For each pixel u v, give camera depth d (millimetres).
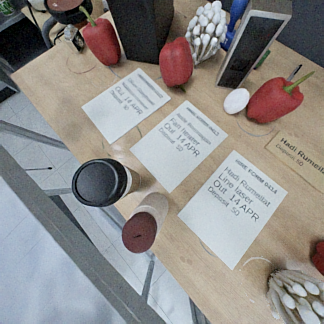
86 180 108
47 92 264
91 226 1024
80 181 107
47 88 266
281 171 208
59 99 258
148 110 242
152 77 265
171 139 226
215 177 207
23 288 178
